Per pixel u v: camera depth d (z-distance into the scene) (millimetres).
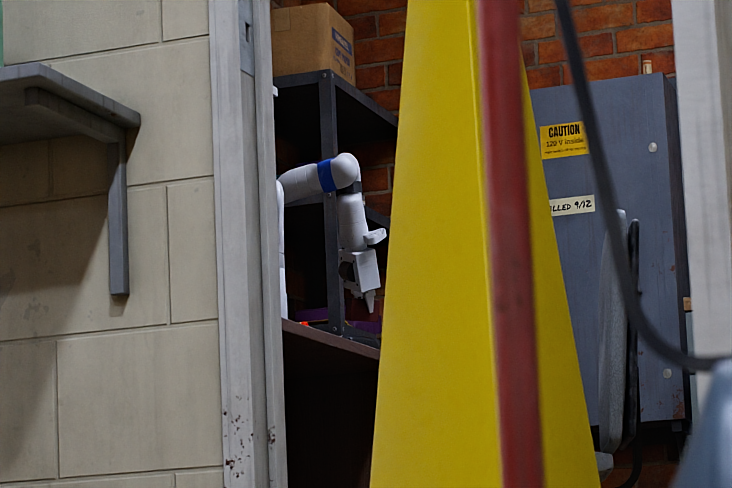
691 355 1077
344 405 4876
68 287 3129
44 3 3205
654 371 5696
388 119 6079
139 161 3113
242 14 3087
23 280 3157
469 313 2563
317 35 5679
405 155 2685
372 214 5837
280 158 6180
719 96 1980
